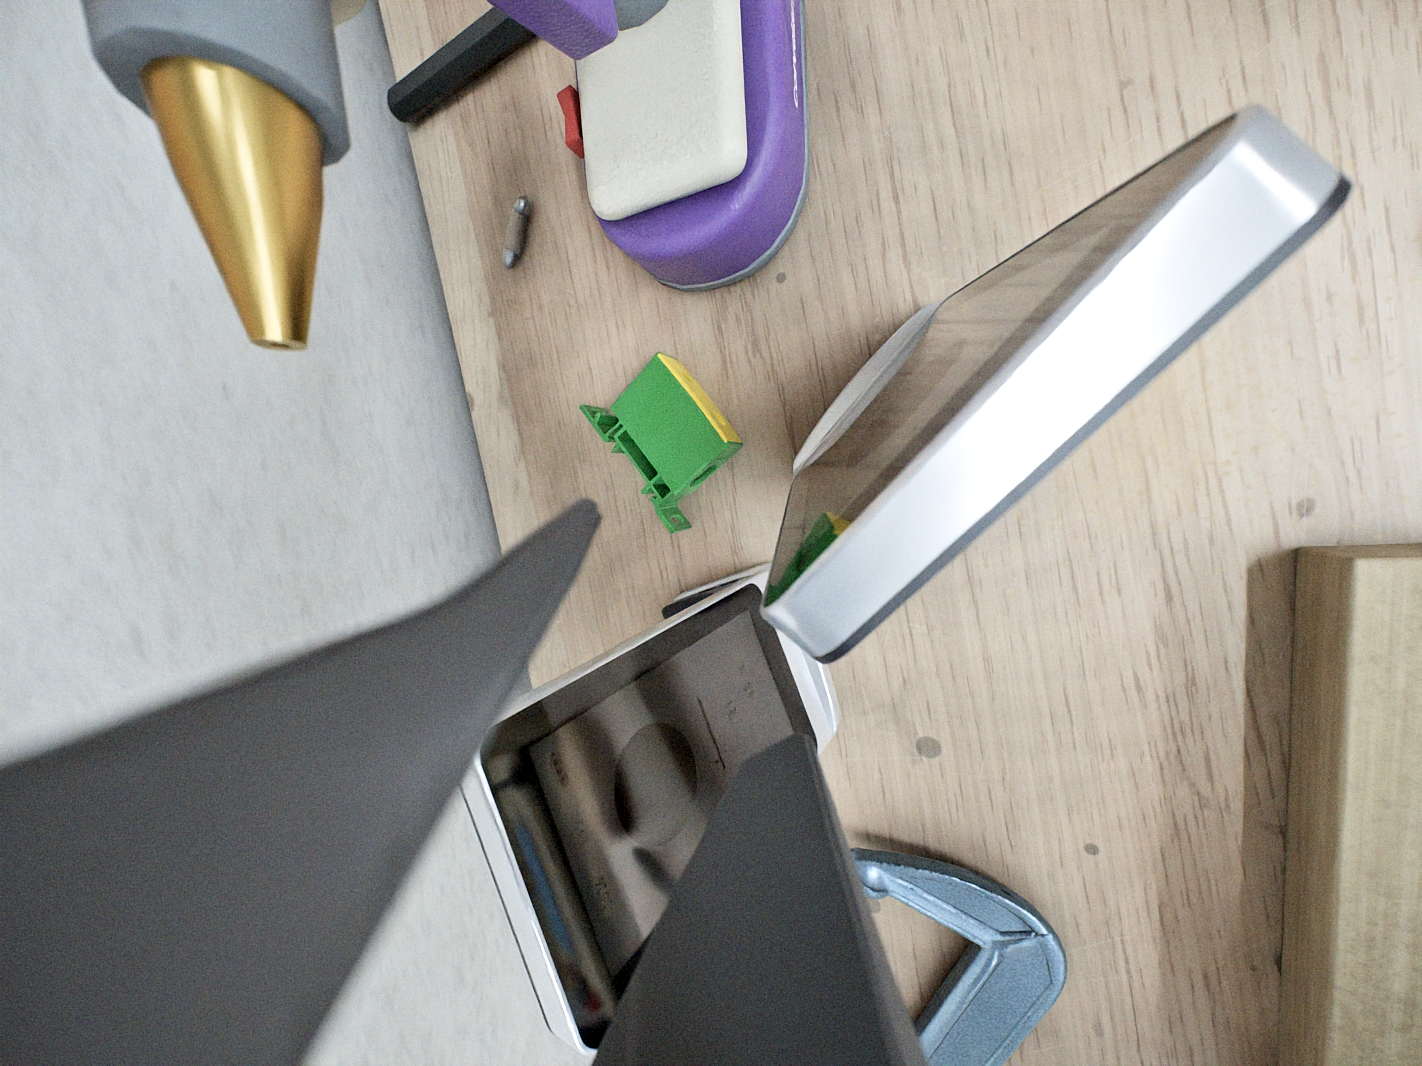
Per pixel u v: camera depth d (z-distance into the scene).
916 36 0.162
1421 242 0.124
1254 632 0.148
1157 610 0.157
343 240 0.238
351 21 0.259
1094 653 0.166
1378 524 0.134
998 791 0.184
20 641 0.138
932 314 0.152
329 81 0.057
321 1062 0.184
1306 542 0.140
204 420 0.181
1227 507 0.146
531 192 0.234
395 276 0.260
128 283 0.168
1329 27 0.125
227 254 0.054
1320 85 0.127
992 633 0.178
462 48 0.222
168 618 0.165
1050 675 0.172
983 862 0.190
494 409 0.263
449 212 0.257
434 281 0.282
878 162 0.172
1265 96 0.132
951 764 0.190
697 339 0.209
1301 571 0.139
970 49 0.156
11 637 0.137
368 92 0.262
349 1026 0.193
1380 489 0.133
